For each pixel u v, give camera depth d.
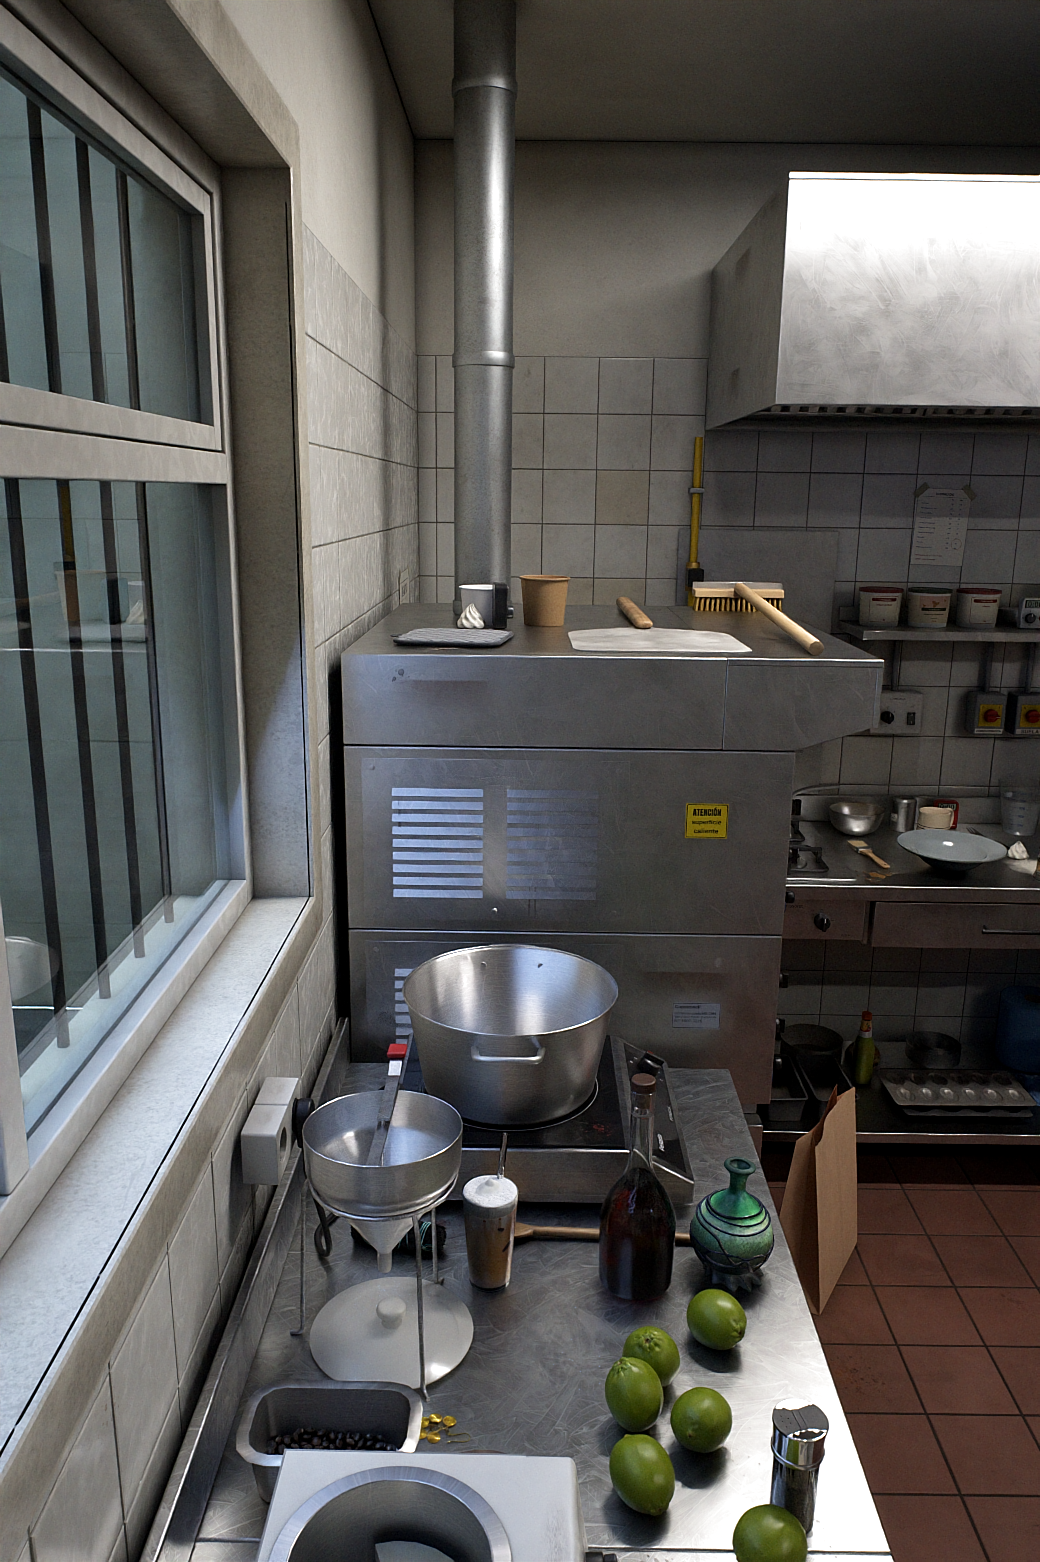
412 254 3.011
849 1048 3.438
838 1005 3.585
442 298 3.099
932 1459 2.244
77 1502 0.838
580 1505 0.978
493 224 2.207
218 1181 1.220
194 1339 1.136
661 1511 1.068
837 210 2.159
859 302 2.198
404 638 1.932
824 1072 3.329
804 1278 2.666
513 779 1.873
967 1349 2.538
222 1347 1.172
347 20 1.939
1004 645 3.304
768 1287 1.398
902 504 3.212
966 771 3.396
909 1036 3.528
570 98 2.678
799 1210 2.654
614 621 2.330
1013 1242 2.908
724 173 3.013
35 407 0.949
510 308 2.275
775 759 1.860
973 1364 2.494
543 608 2.211
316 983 1.773
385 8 2.187
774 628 2.241
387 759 1.868
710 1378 1.252
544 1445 1.160
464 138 2.178
